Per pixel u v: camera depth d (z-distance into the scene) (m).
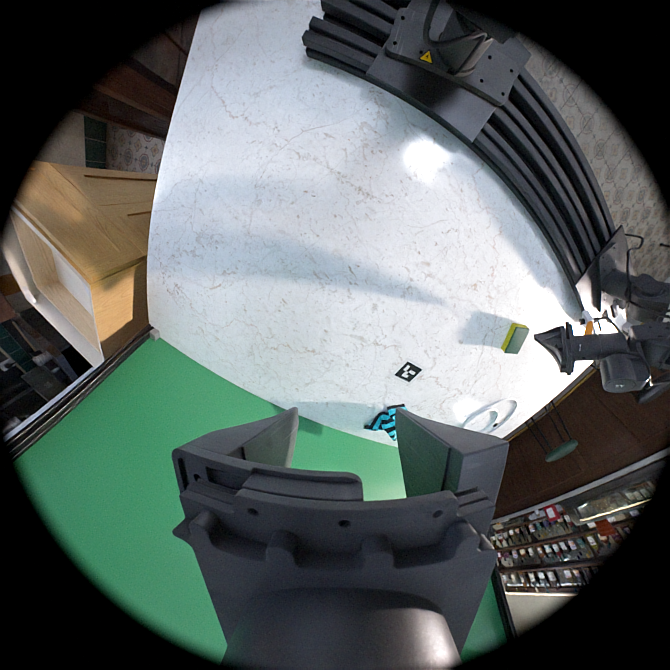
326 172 0.278
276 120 0.218
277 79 0.170
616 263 0.202
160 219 0.316
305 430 0.601
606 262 0.209
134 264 0.386
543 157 0.166
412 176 0.267
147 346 0.468
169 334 0.509
